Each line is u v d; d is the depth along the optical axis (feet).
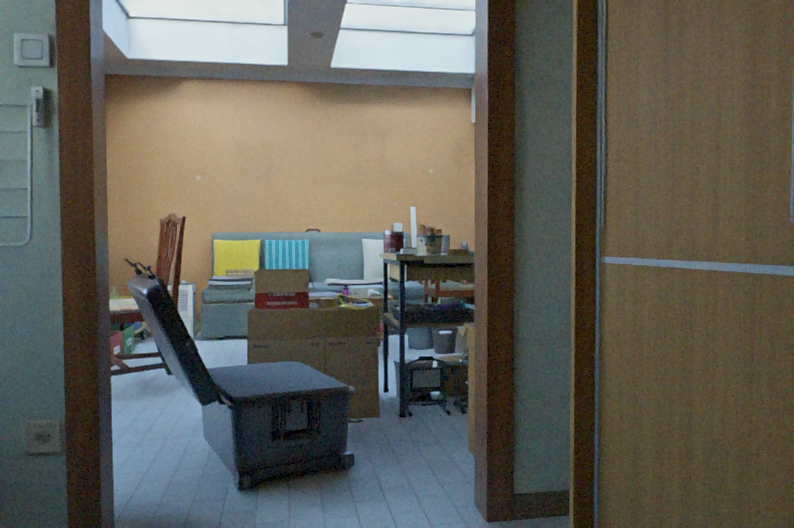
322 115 20.373
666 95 3.636
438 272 9.775
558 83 6.031
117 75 19.252
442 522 6.049
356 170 20.631
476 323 6.284
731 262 3.120
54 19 5.242
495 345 5.980
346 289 14.971
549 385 6.133
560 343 6.136
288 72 19.899
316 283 19.314
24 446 5.327
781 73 2.792
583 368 4.478
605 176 4.327
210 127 19.783
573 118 4.432
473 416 7.315
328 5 14.250
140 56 18.270
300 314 9.602
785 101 2.772
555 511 6.152
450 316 9.817
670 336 3.624
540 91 6.003
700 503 3.376
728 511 3.161
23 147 5.238
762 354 2.923
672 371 3.609
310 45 17.160
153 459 7.832
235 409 6.792
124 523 6.056
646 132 3.842
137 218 19.509
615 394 4.241
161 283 6.394
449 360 10.921
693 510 3.435
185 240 19.782
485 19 5.896
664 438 3.693
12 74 5.203
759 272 2.930
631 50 3.998
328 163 20.465
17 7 5.190
